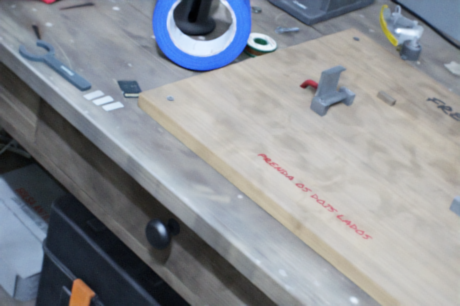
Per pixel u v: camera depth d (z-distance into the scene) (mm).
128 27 1195
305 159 1014
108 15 1209
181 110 1034
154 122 1035
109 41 1155
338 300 870
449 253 939
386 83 1201
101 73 1091
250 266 893
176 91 1063
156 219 1014
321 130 1070
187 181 963
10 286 1491
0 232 1531
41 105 1165
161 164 976
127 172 989
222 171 982
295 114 1085
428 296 877
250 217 940
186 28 1217
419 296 873
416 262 914
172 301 1245
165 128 1028
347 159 1034
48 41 1121
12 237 1529
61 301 1390
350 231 930
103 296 1314
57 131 1146
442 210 998
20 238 1532
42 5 1189
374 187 1003
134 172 981
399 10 1358
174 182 956
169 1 1098
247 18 1105
